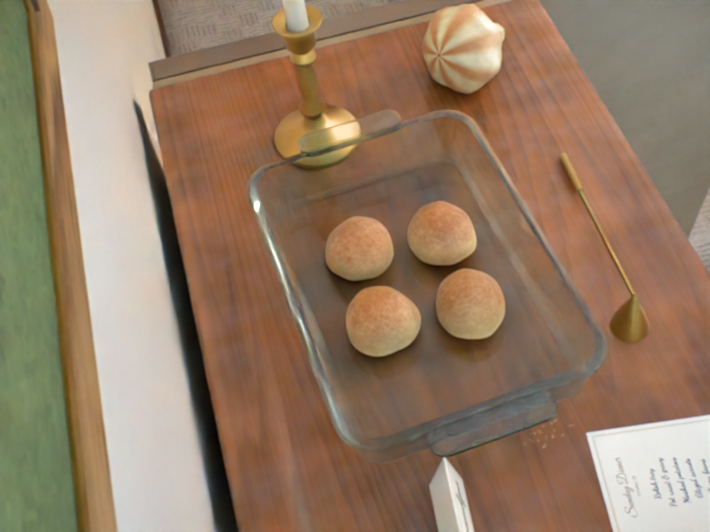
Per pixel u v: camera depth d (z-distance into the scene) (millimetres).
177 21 2660
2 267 349
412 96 1159
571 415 893
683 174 1731
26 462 317
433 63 1120
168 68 1233
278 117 1156
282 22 1010
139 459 594
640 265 987
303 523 852
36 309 389
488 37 1095
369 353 928
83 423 400
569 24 1323
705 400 891
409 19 1254
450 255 975
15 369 332
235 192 1090
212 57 1239
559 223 1027
